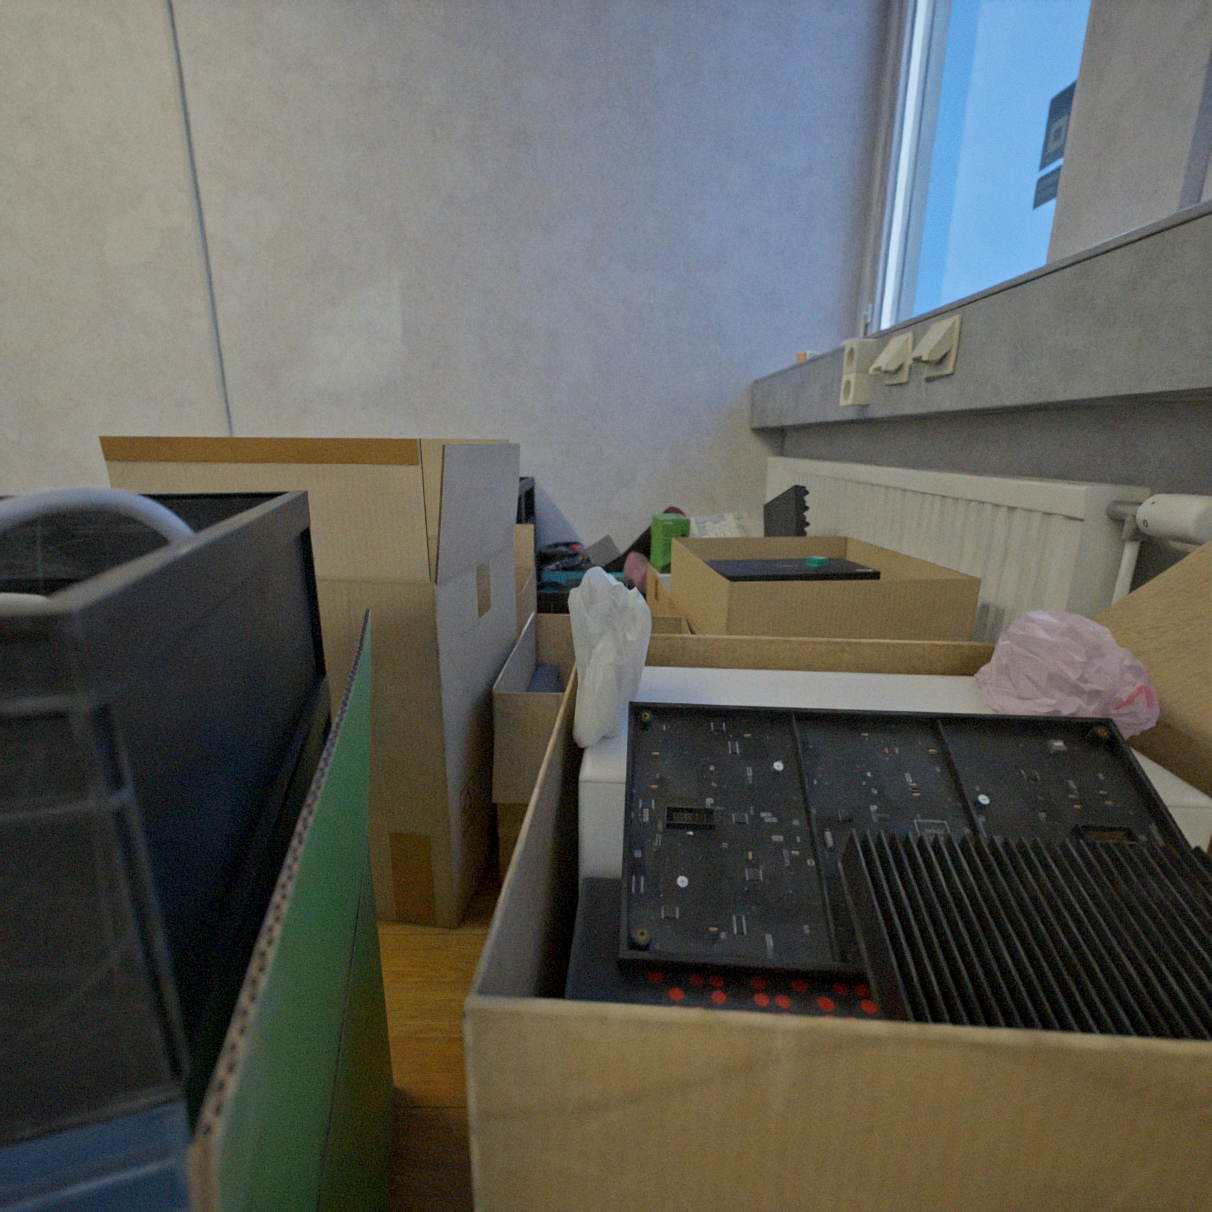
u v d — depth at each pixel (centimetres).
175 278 203.5
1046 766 39.3
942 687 55.5
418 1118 50.6
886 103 186.8
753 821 37.2
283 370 211.0
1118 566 70.4
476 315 206.9
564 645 102.6
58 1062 14.3
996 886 30.3
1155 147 92.2
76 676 12.3
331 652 63.1
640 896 34.3
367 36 186.7
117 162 194.9
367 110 191.6
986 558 86.5
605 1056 20.9
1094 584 70.9
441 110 191.7
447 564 61.9
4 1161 14.3
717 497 222.8
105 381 211.6
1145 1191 20.8
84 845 13.3
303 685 36.9
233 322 207.0
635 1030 20.5
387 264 202.7
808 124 193.2
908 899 30.3
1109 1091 19.9
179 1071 15.6
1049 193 122.8
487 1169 22.6
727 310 206.9
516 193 197.7
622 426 216.3
